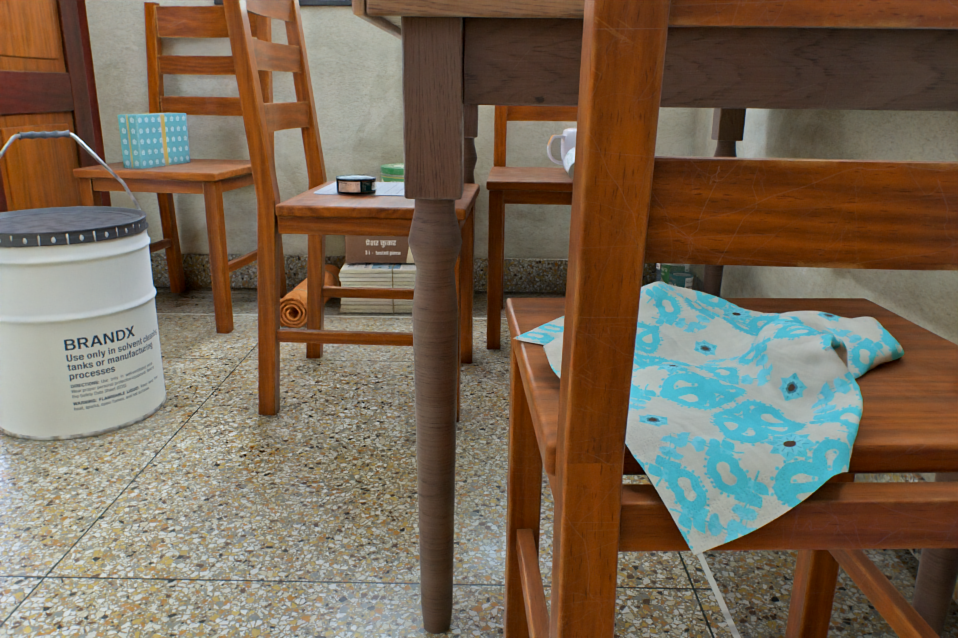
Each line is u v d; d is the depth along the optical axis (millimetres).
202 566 1101
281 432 1528
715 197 402
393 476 1360
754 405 533
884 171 392
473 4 700
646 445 492
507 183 1885
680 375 571
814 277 1532
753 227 405
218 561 1112
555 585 488
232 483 1330
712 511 466
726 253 410
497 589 1057
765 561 1126
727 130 1788
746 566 1114
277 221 1498
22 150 2094
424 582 951
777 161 395
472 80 782
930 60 769
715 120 1815
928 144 1140
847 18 362
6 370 1452
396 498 1287
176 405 1651
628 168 386
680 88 781
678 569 1105
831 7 361
